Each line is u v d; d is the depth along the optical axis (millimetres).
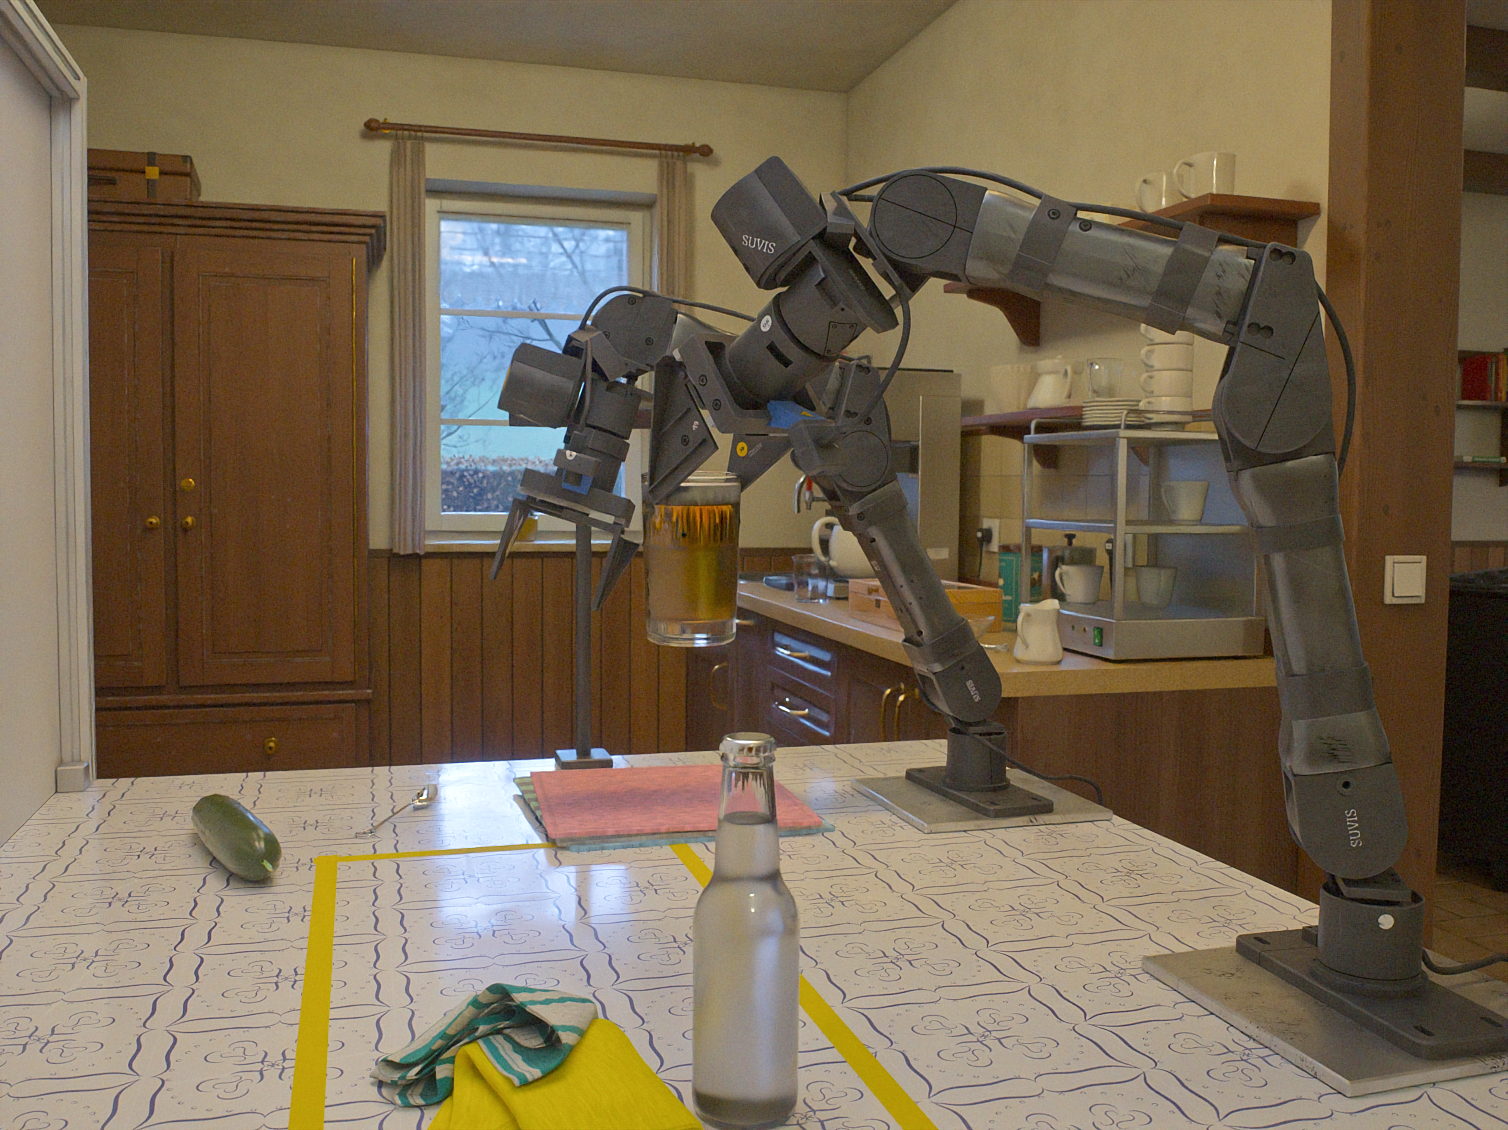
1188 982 843
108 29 3880
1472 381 5788
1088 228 815
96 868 1092
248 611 3563
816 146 4509
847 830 1250
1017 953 922
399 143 4038
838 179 4538
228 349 3510
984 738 1329
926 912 1010
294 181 4052
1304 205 2219
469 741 4298
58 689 1372
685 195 4292
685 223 4298
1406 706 2192
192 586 3518
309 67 4044
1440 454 2182
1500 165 5141
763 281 878
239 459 3534
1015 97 3316
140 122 3920
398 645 4217
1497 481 5962
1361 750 788
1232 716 2229
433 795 1328
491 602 4291
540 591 4333
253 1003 815
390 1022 790
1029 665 2186
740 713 3784
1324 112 2217
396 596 4207
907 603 1308
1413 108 2127
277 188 4040
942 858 1158
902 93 4041
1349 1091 699
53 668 1351
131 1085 699
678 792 1329
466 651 4278
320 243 3577
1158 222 809
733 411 882
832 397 1264
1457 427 5880
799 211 857
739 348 904
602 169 4313
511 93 4218
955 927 976
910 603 1305
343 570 3624
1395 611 2174
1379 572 2161
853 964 898
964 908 1020
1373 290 2125
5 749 1166
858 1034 782
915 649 1318
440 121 4162
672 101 4363
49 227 1339
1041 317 3197
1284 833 2273
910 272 895
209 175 3983
